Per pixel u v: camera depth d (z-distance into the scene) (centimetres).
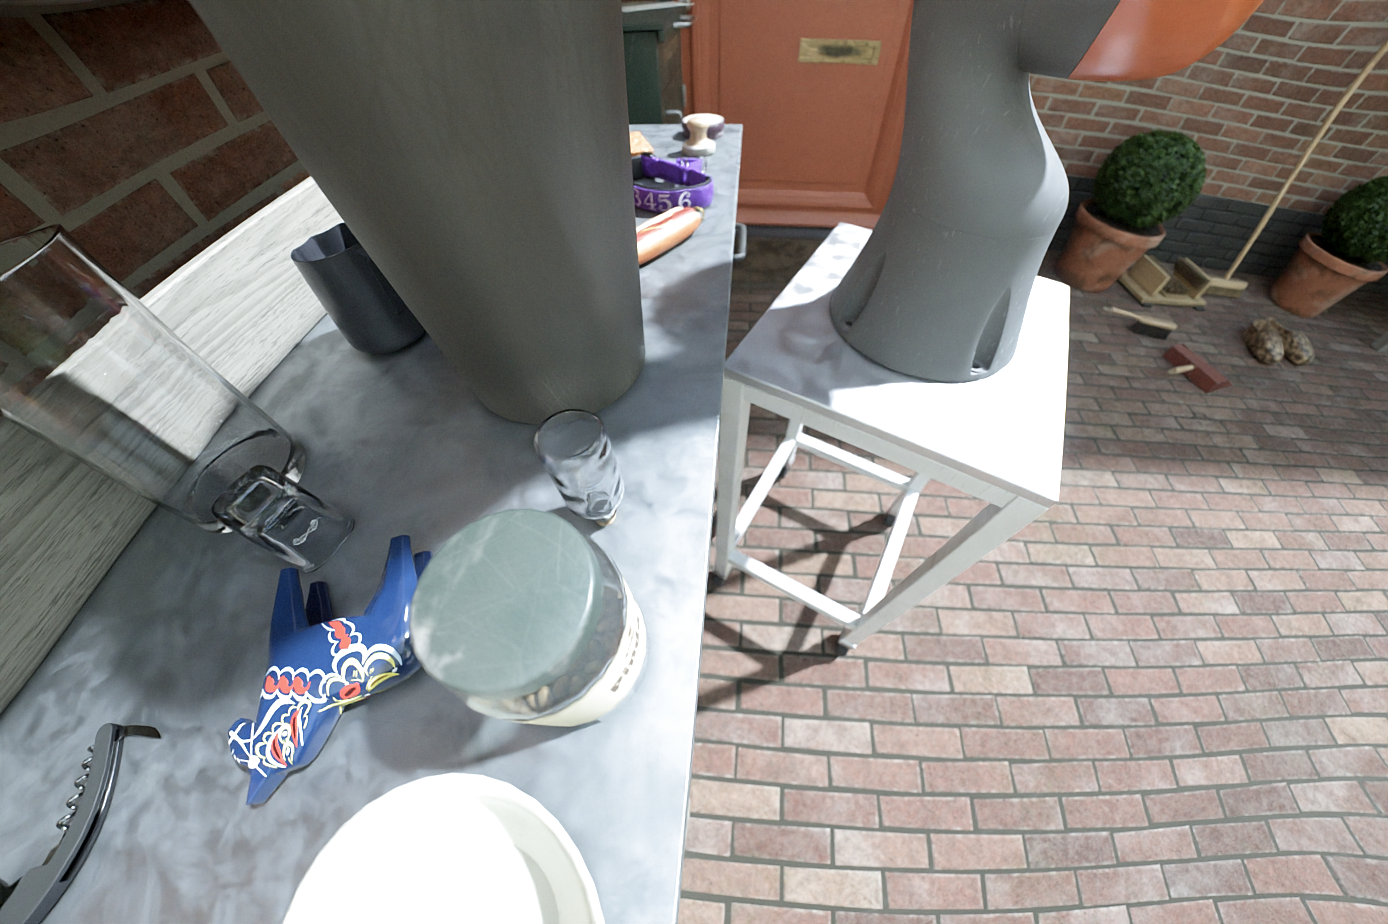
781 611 107.8
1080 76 28.9
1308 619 96.1
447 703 23.3
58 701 22.2
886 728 90.8
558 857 18.1
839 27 159.5
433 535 29.9
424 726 22.5
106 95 29.1
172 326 32.0
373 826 16.8
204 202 38.7
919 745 88.3
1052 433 42.5
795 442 116.9
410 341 42.3
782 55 169.7
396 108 14.4
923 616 105.3
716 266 50.4
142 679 23.4
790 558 116.4
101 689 22.8
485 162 17.1
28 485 23.1
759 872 76.3
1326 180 159.7
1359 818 69.8
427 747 21.9
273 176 45.8
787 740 90.3
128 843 18.0
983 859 74.9
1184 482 125.6
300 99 14.0
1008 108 33.0
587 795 20.6
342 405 38.2
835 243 66.8
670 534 29.6
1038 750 85.8
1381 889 63.7
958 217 37.1
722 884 75.3
